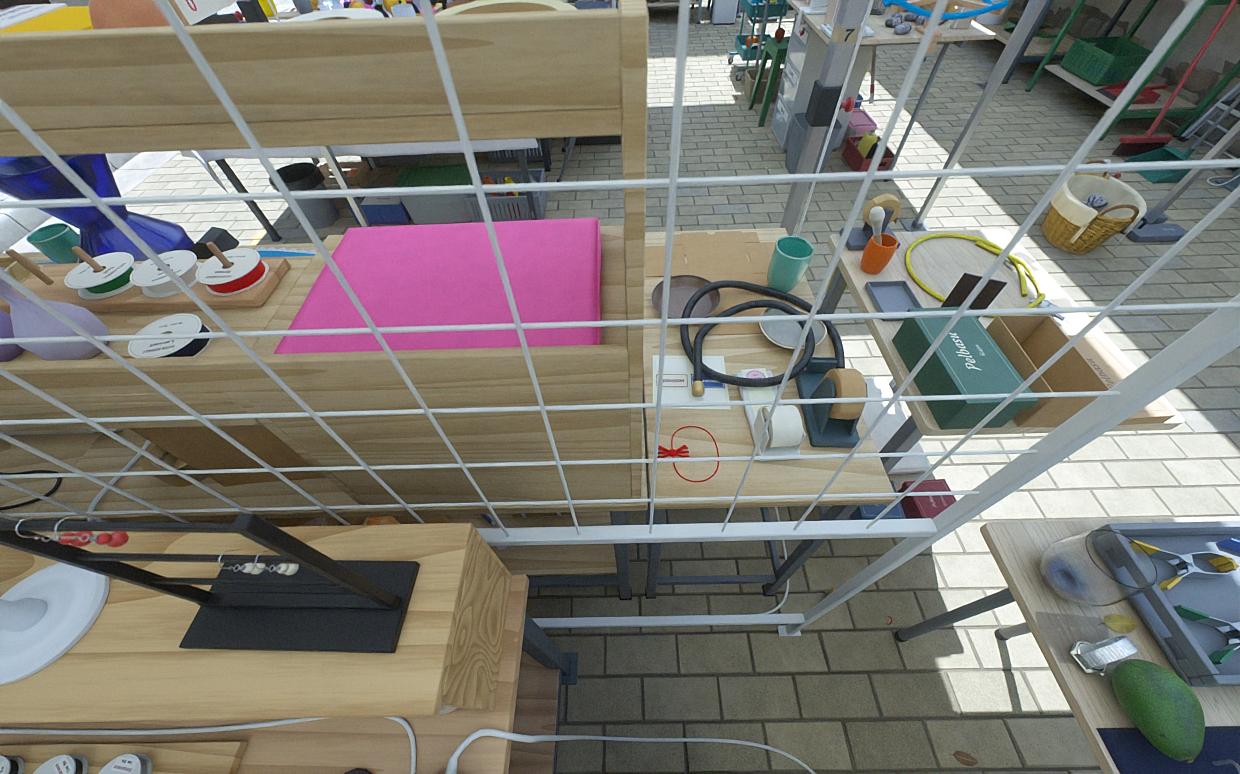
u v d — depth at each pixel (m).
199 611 0.430
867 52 2.538
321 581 0.371
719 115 3.347
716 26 4.701
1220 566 0.650
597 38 0.240
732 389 0.837
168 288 0.555
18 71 0.249
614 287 0.566
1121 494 1.467
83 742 0.540
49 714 0.391
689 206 2.597
